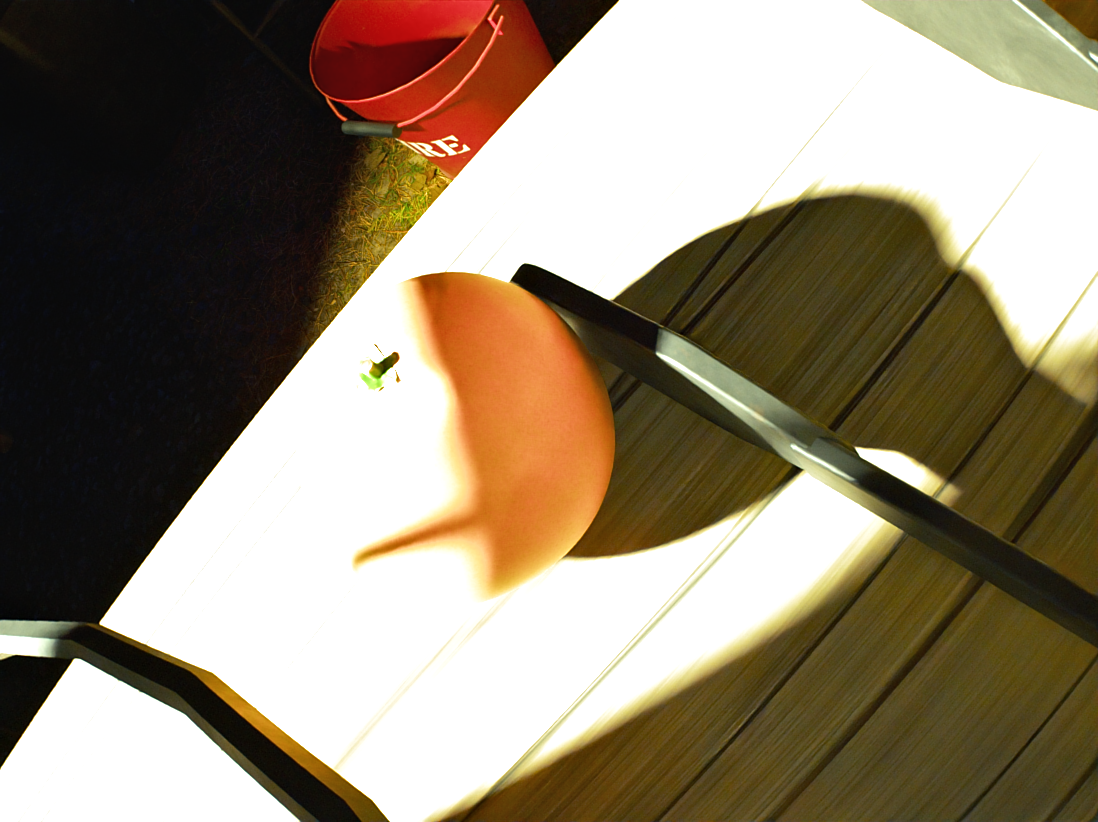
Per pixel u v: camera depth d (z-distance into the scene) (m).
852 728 0.136
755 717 0.143
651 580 0.159
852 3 0.183
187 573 0.208
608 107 0.201
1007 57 0.152
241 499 0.208
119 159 1.714
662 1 0.206
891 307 0.157
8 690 1.424
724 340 0.169
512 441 0.133
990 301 0.149
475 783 0.159
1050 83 0.147
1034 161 0.153
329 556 0.191
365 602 0.183
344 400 0.135
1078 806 0.116
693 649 0.152
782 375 0.162
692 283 0.176
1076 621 0.110
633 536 0.163
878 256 0.161
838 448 0.130
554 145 0.204
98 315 1.652
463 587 0.141
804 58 0.183
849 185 0.169
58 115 1.556
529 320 0.142
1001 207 0.154
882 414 0.151
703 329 0.172
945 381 0.148
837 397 0.156
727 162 0.182
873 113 0.172
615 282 0.184
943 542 0.122
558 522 0.141
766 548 0.152
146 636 0.207
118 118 1.615
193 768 0.188
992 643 0.131
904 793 0.129
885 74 0.173
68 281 1.751
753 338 0.167
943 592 0.137
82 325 1.671
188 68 1.725
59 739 0.210
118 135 1.639
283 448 0.207
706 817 0.140
